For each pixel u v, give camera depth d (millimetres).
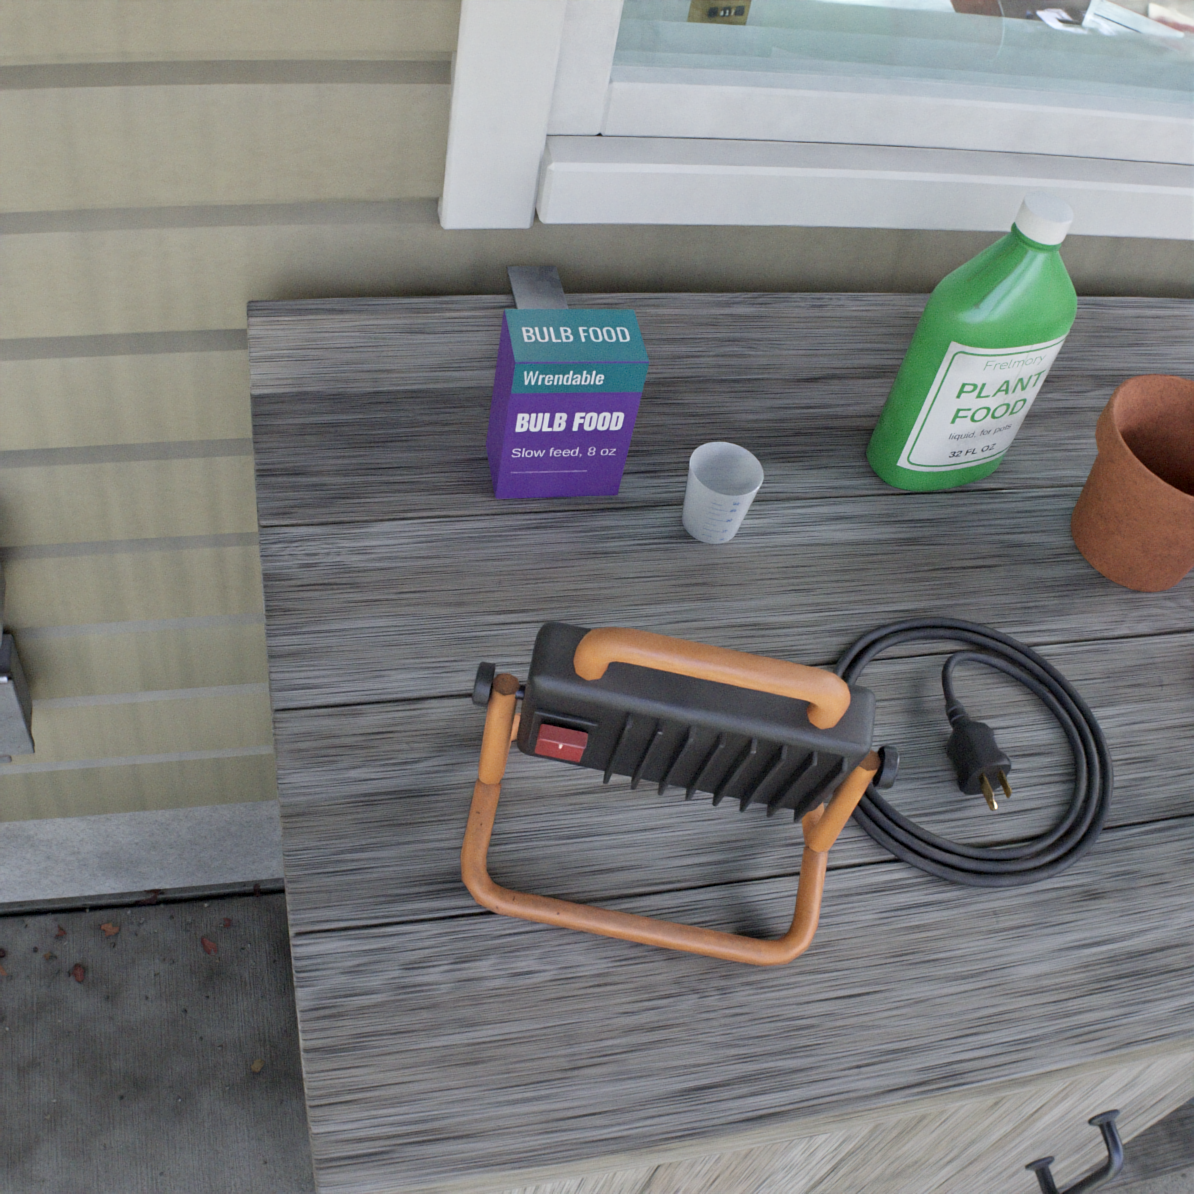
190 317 941
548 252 969
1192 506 857
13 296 893
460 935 708
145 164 837
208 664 1257
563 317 846
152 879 1572
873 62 959
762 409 1003
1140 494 874
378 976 686
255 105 826
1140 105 996
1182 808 834
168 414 1006
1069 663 895
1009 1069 706
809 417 1006
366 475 900
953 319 857
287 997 1538
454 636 829
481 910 720
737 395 1009
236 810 1488
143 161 835
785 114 925
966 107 949
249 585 1181
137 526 1091
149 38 770
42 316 910
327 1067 652
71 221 871
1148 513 889
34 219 864
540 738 637
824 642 873
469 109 852
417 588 847
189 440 1029
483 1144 640
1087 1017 732
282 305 888
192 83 809
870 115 940
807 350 1008
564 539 892
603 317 852
